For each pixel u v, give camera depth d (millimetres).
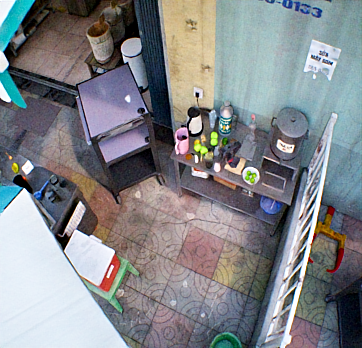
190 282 3085
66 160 3866
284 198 2618
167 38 2576
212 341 2588
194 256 3205
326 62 2052
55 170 3810
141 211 3478
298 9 1861
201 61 2610
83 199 2883
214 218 3379
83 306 1129
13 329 1016
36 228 1292
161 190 3579
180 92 3037
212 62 2564
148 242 3309
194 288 3055
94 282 2422
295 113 2395
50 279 1157
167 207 3478
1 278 1120
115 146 3076
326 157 2224
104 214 3492
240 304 2947
